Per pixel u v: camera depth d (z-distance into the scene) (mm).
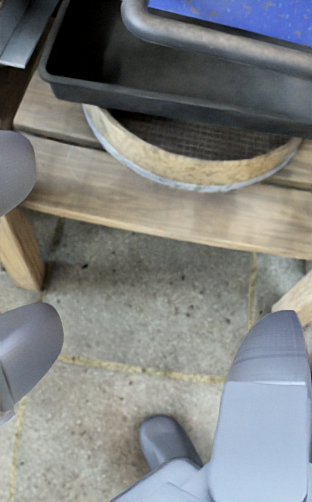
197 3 258
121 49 596
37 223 754
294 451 62
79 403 616
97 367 661
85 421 604
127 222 542
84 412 611
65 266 733
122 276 763
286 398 73
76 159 561
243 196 619
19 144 117
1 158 108
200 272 819
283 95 648
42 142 556
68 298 705
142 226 546
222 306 797
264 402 71
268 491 54
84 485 545
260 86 643
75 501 525
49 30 869
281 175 659
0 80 768
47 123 573
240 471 57
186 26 209
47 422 580
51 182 532
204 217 582
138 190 570
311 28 274
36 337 123
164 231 554
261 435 64
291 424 67
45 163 542
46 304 137
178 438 617
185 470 60
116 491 557
